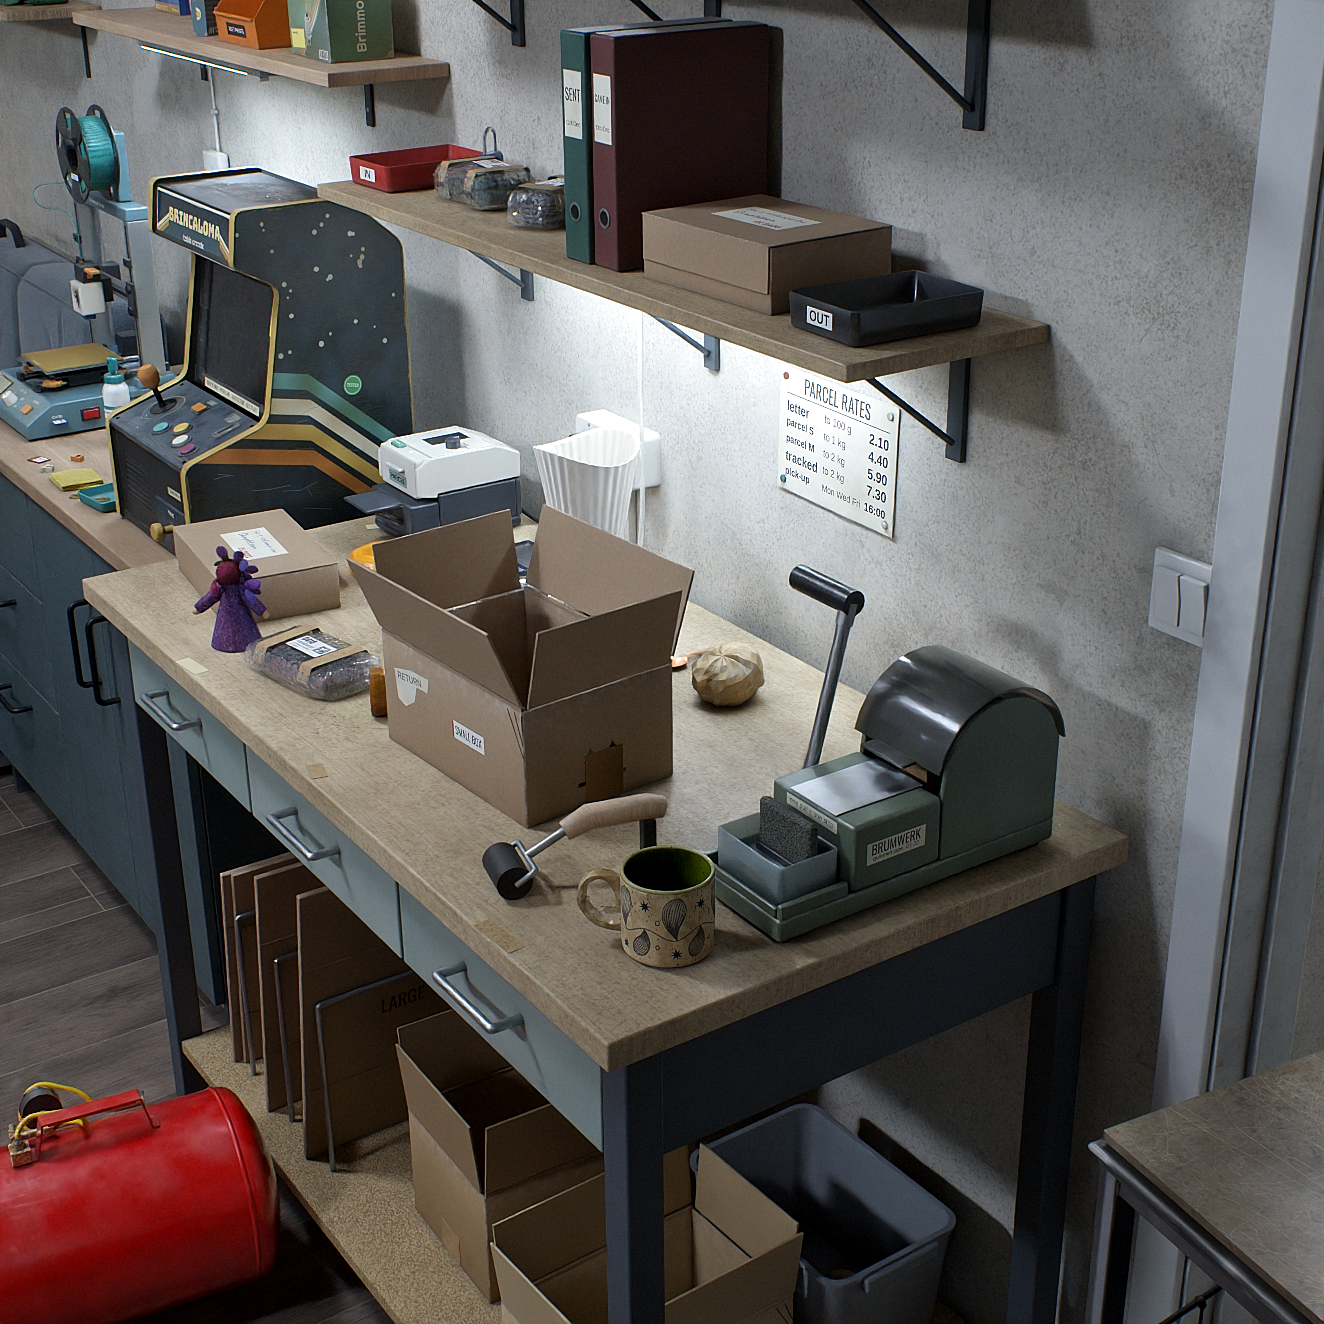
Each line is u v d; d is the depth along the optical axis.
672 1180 2.313
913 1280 2.249
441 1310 2.372
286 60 2.804
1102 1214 1.248
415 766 2.112
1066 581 1.975
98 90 3.999
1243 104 1.660
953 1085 2.339
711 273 2.004
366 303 2.794
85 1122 2.462
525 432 2.840
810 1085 1.848
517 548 2.707
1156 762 1.929
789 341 1.857
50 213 4.454
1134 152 1.771
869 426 2.174
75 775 3.424
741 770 2.095
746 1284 2.130
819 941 1.784
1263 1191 1.175
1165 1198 1.185
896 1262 2.200
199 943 3.032
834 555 2.289
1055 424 1.936
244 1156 2.470
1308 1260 1.119
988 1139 2.306
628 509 2.626
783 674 2.321
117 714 3.113
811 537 2.318
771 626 2.432
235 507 2.785
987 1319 2.395
